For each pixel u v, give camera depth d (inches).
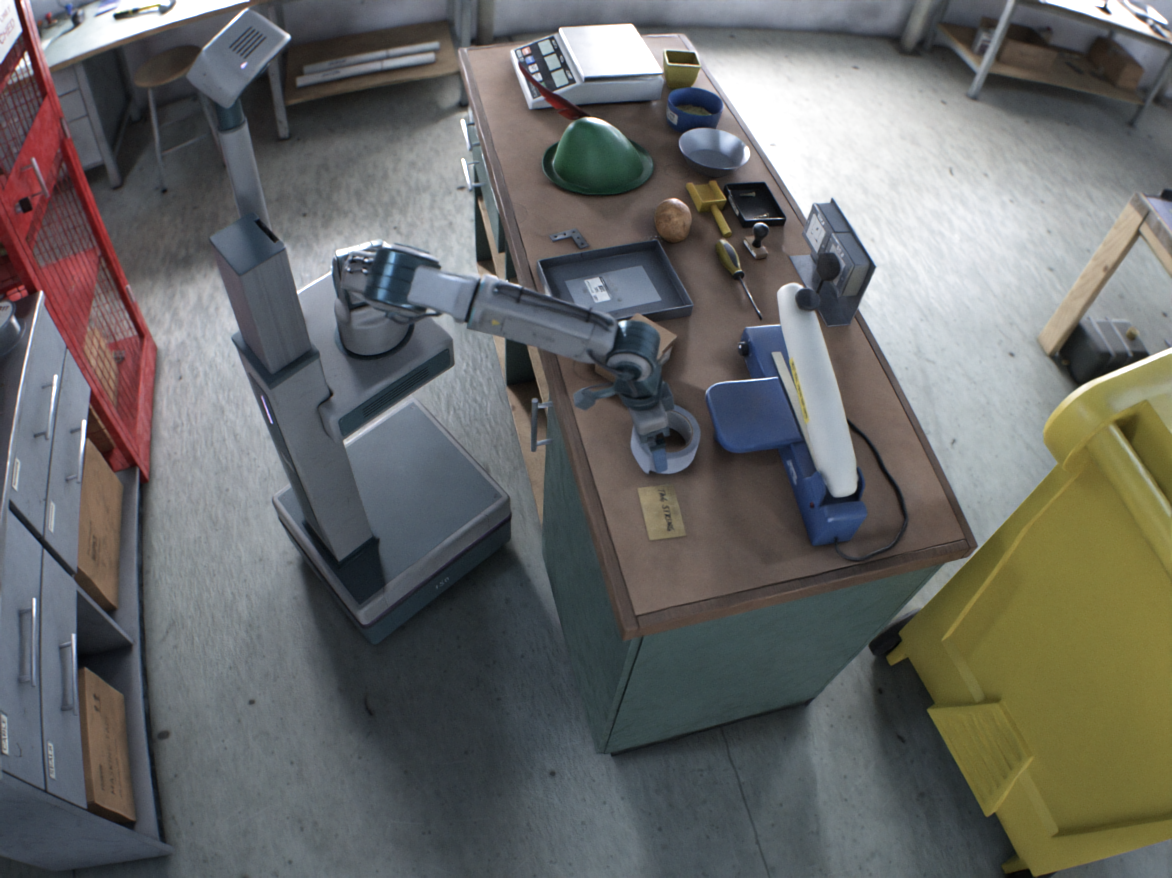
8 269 54.28
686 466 54.84
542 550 87.42
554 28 140.45
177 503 89.20
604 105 71.80
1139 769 57.81
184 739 78.23
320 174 115.46
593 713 76.40
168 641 82.28
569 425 55.21
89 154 102.31
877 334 113.74
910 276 120.52
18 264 54.08
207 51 35.02
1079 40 163.28
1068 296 109.28
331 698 82.69
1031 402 113.11
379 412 62.31
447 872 77.16
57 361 62.66
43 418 58.96
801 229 66.97
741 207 66.93
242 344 54.05
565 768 83.15
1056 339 114.72
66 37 86.36
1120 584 54.24
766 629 59.12
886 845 83.68
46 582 56.48
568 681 87.00
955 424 108.75
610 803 82.25
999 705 72.83
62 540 61.04
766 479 55.45
